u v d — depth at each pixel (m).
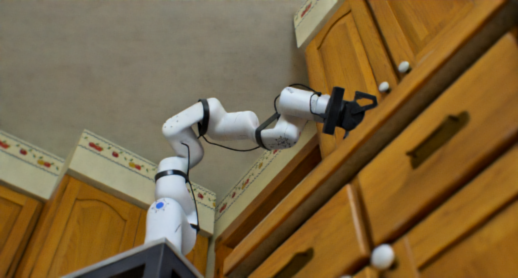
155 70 2.576
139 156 2.892
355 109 1.417
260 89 2.647
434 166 0.719
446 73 0.797
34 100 2.673
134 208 2.640
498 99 0.676
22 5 2.370
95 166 2.646
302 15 2.308
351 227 0.815
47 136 2.810
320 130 1.686
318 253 0.858
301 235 0.929
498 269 0.561
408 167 0.765
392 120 0.849
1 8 2.378
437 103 0.778
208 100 1.614
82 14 2.399
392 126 0.856
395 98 0.839
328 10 2.078
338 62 1.810
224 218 2.924
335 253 0.819
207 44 2.495
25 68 2.563
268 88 2.644
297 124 1.486
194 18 2.416
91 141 2.747
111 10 2.389
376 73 1.552
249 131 1.538
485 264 0.578
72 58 2.532
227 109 2.717
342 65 1.772
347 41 1.827
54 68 2.564
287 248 0.949
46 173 2.767
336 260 0.808
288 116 1.495
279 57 2.540
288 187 2.505
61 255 2.220
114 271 1.089
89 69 2.569
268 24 2.437
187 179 1.575
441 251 0.643
